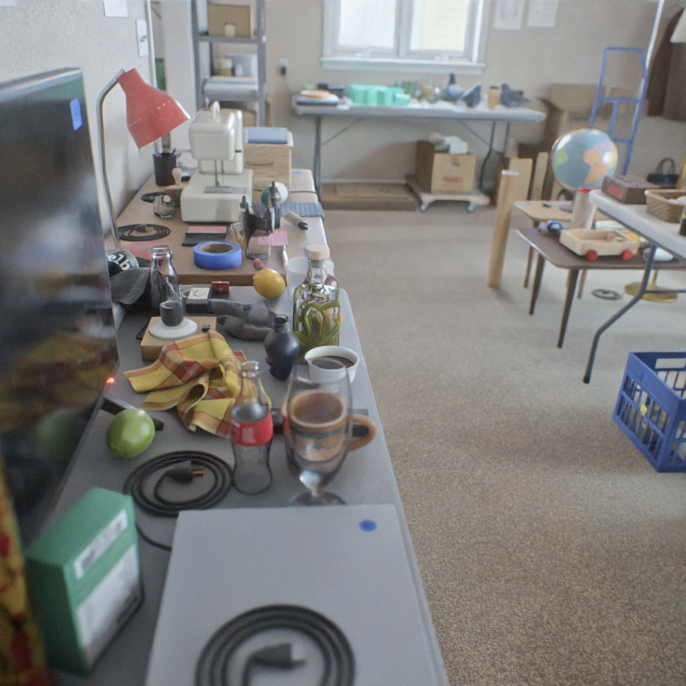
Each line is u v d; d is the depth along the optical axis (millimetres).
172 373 1047
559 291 3596
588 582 1700
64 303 745
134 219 1871
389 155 5533
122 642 625
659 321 3274
